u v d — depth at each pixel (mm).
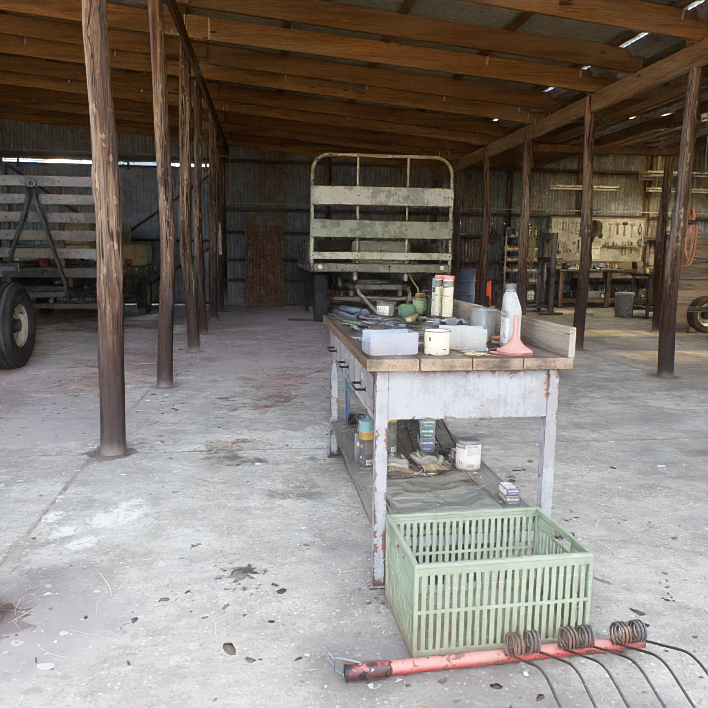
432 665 1753
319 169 14476
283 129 11691
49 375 6016
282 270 14292
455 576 1816
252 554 2481
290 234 14600
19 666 1795
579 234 15305
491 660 1783
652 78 6455
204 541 2589
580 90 7542
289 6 6223
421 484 2667
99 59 3320
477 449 2846
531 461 3648
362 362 2182
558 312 13044
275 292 14235
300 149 14102
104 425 3630
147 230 14285
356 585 2258
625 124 8176
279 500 3030
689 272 10247
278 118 11652
